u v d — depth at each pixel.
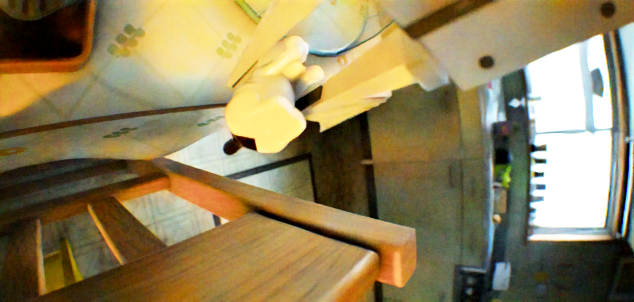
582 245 1.286
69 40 0.126
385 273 0.144
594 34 0.058
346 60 0.370
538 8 0.060
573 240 1.336
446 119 1.374
